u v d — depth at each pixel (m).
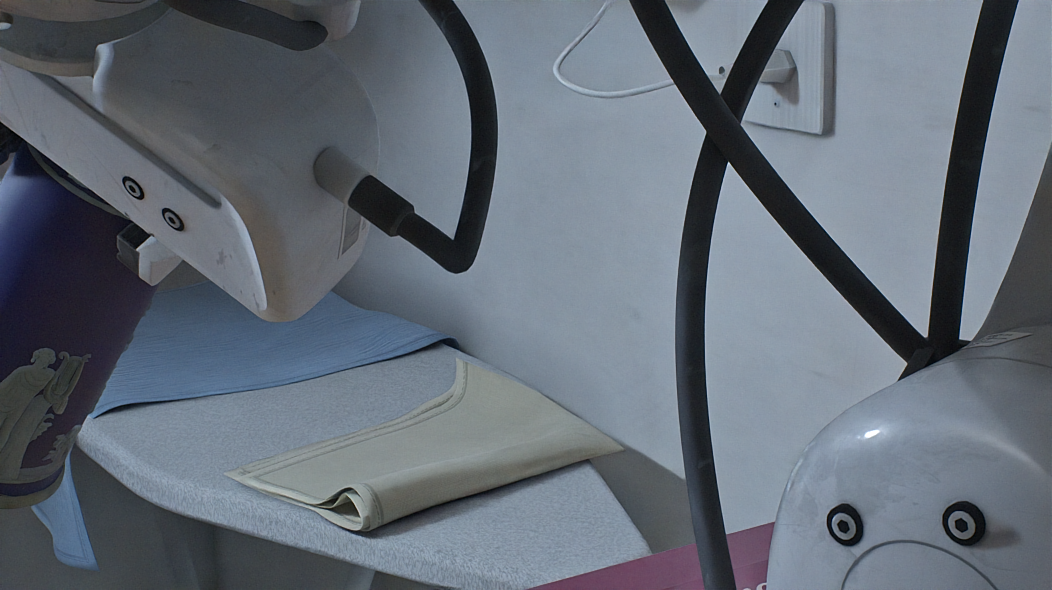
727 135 0.384
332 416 1.372
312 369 1.494
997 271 1.019
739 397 1.251
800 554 0.338
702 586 0.893
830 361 1.159
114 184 0.484
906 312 1.090
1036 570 0.300
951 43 1.019
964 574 0.308
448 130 1.546
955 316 0.396
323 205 0.450
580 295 1.407
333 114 0.446
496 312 1.528
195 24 0.447
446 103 1.541
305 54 0.450
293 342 1.580
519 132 1.445
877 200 1.095
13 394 0.563
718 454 1.284
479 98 0.445
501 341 1.529
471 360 1.511
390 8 1.599
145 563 2.198
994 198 1.011
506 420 1.325
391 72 1.619
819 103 1.111
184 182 0.461
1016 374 0.325
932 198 1.054
